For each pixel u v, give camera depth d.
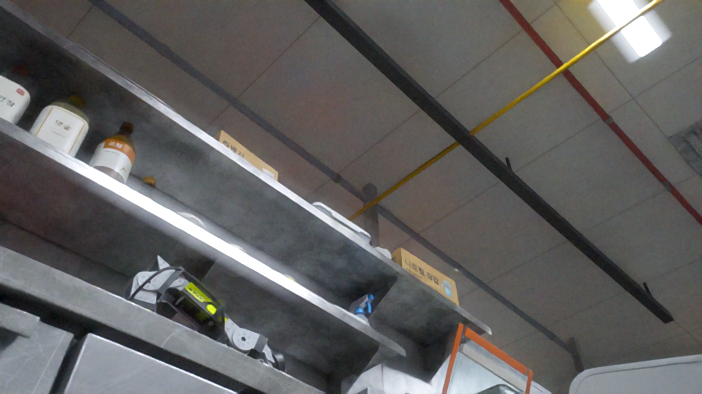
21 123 1.622
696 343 3.890
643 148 2.798
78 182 1.364
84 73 1.561
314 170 2.857
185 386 0.708
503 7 2.308
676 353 3.971
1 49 1.519
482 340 1.988
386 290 2.149
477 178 2.908
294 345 1.838
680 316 3.697
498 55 2.447
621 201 3.030
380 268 2.117
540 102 2.609
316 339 1.818
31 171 1.341
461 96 2.579
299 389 0.837
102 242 1.502
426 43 2.403
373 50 2.200
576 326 3.775
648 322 3.741
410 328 2.375
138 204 1.386
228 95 2.422
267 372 0.810
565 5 2.312
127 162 1.538
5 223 1.443
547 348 3.945
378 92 2.557
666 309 3.394
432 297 2.237
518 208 3.055
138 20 2.329
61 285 0.664
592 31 2.388
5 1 1.437
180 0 2.274
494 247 3.260
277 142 2.737
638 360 4.033
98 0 2.151
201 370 0.748
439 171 2.873
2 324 0.588
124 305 0.705
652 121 2.694
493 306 3.631
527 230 3.169
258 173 1.788
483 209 3.057
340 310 1.730
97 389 0.634
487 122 2.469
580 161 2.845
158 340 0.713
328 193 2.964
